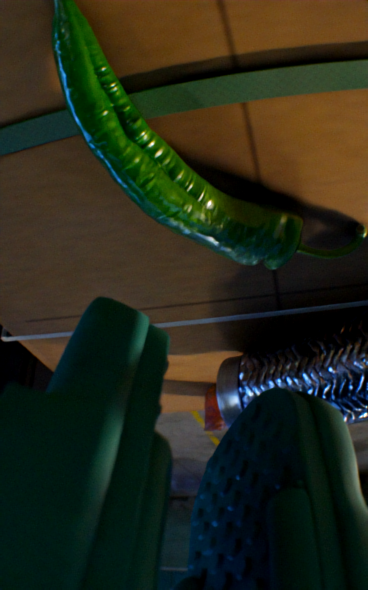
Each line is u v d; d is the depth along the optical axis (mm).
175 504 6241
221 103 200
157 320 372
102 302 58
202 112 208
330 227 272
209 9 163
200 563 59
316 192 248
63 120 210
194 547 63
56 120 210
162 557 5857
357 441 3704
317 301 342
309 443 53
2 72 187
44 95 200
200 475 4860
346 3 154
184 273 317
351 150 221
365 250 288
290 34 170
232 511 59
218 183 247
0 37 172
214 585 52
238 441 70
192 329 383
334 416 60
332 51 174
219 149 227
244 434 67
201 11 164
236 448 69
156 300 347
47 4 160
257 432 65
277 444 57
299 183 243
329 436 55
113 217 272
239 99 198
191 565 59
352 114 202
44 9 162
